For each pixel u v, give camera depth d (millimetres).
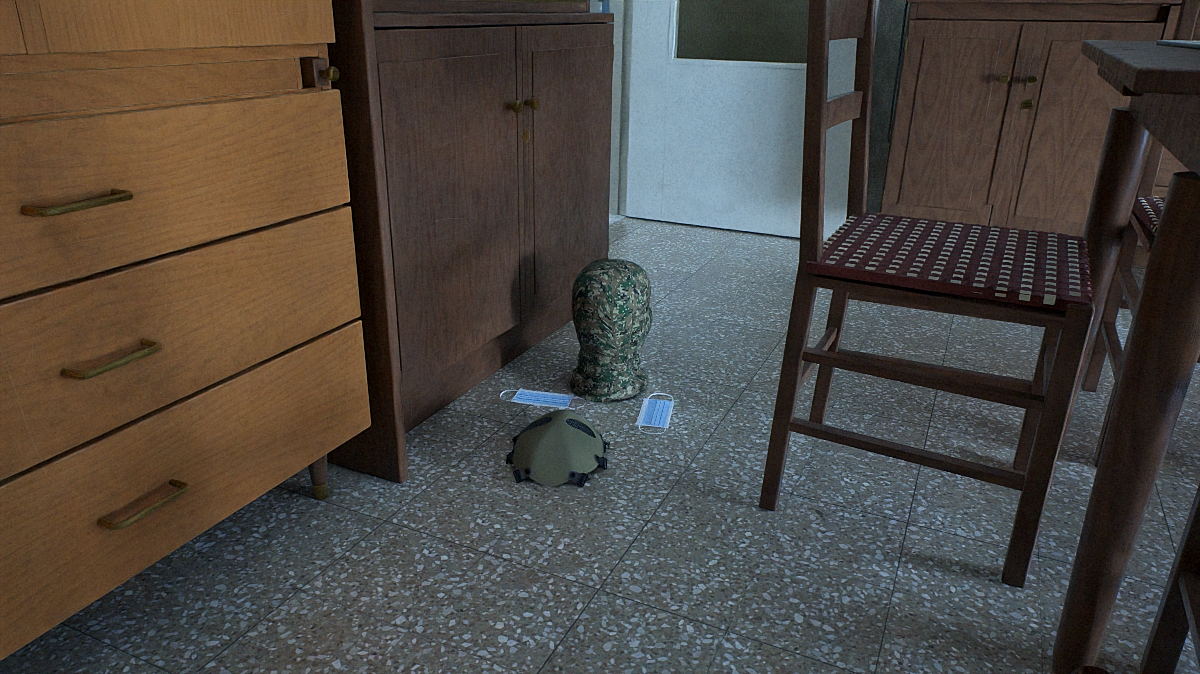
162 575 1280
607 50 2131
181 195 1031
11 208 856
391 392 1460
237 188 1105
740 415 1810
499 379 1963
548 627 1185
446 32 1517
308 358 1282
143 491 1057
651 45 3192
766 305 2483
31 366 902
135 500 1049
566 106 1977
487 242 1763
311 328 1277
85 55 918
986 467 1270
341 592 1249
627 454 1645
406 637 1163
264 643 1149
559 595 1250
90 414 973
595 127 2139
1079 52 2419
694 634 1177
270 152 1145
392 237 1474
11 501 909
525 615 1208
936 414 1831
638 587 1270
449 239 1634
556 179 1995
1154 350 927
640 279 1818
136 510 1052
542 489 1521
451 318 1689
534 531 1400
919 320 2384
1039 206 2592
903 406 1865
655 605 1232
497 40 1670
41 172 876
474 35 1596
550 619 1201
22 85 866
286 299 1219
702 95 3171
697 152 3253
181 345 1069
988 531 1424
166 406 1077
